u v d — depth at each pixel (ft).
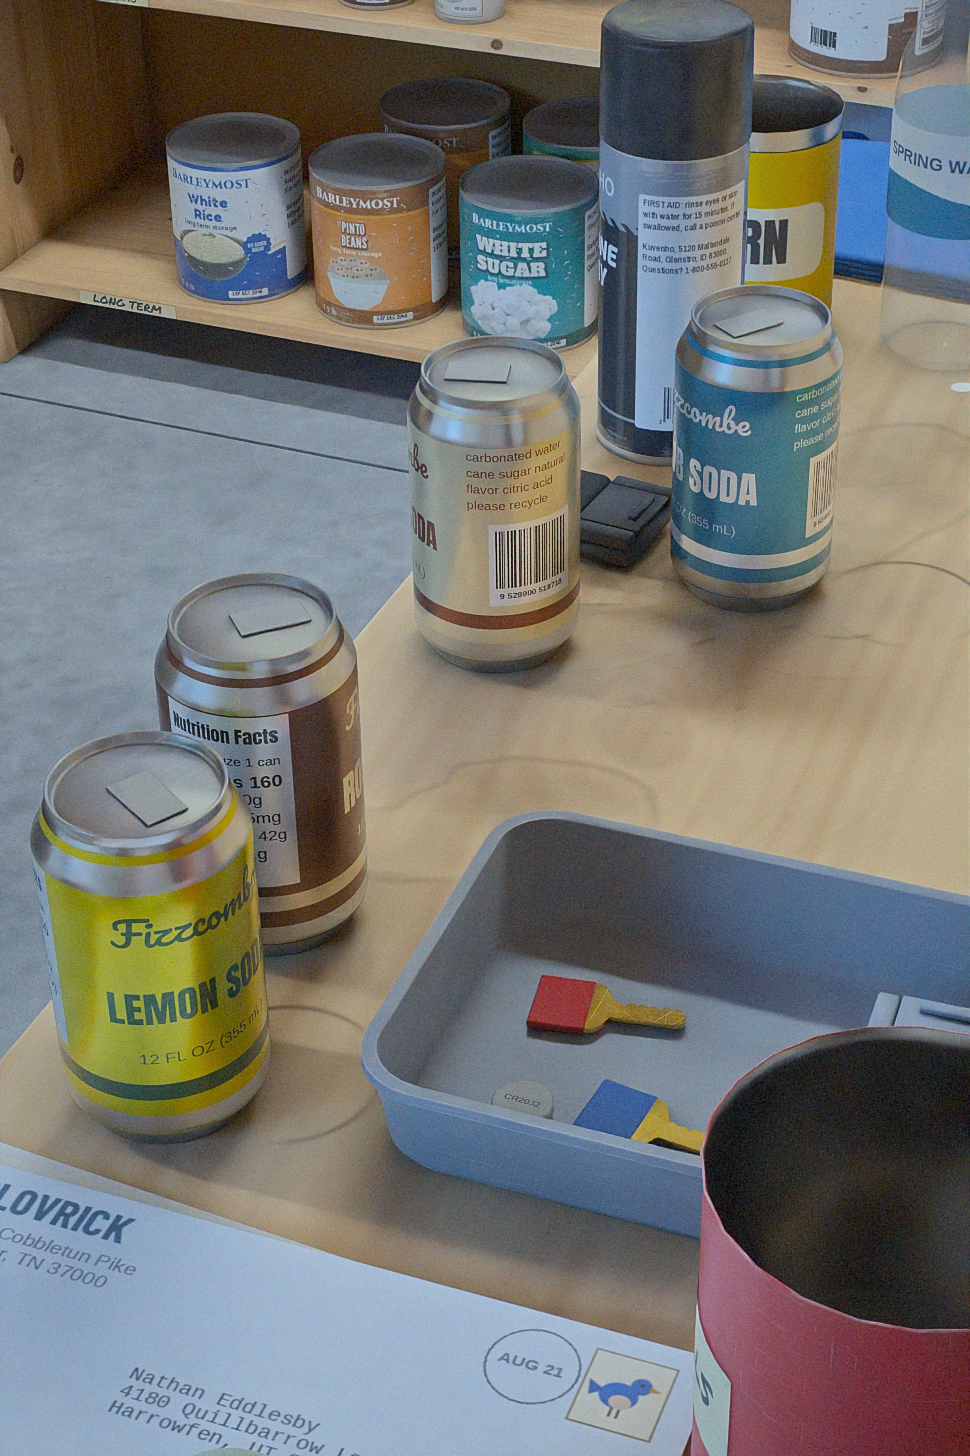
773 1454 2.036
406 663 3.454
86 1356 2.459
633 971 2.925
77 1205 2.621
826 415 3.387
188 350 10.776
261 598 2.852
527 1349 2.458
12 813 8.176
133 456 10.046
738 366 3.327
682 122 3.575
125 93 11.127
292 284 10.277
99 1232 2.590
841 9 8.586
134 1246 2.574
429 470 3.271
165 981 2.566
